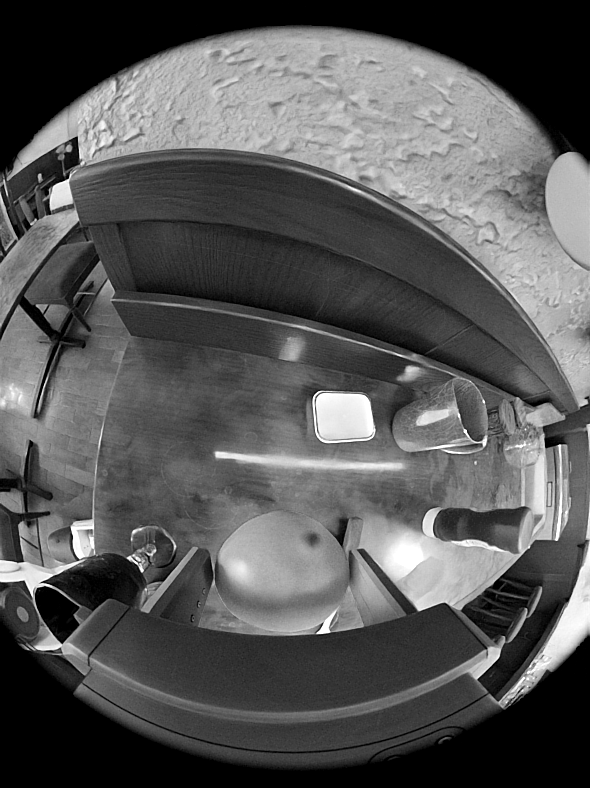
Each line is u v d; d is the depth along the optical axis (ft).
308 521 0.315
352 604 0.636
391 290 0.582
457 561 0.832
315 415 0.795
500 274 0.424
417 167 0.240
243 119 0.172
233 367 0.796
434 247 0.374
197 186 0.273
